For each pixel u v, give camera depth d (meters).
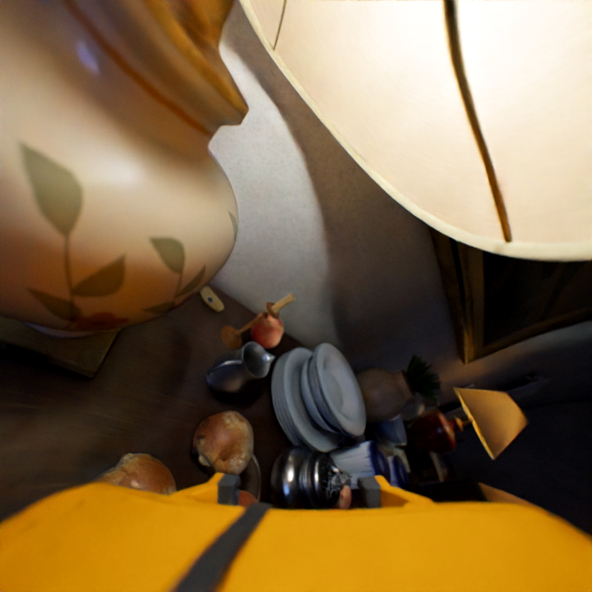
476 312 0.627
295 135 0.307
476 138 0.071
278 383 0.439
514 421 0.779
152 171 0.087
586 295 0.597
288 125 0.295
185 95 0.081
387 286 0.565
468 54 0.127
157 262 0.097
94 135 0.067
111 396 0.226
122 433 0.214
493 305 0.619
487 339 0.792
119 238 0.078
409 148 0.177
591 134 0.069
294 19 0.174
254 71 0.241
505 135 0.103
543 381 1.307
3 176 0.051
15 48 0.057
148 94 0.077
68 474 0.160
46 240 0.061
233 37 0.213
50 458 0.157
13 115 0.052
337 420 0.366
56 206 0.059
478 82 0.123
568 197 0.064
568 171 0.069
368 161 0.220
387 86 0.176
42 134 0.055
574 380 1.727
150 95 0.078
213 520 0.056
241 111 0.104
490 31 0.119
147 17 0.058
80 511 0.055
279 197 0.381
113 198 0.073
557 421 2.753
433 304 0.635
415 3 0.141
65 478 0.158
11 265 0.061
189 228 0.107
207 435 0.264
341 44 0.176
